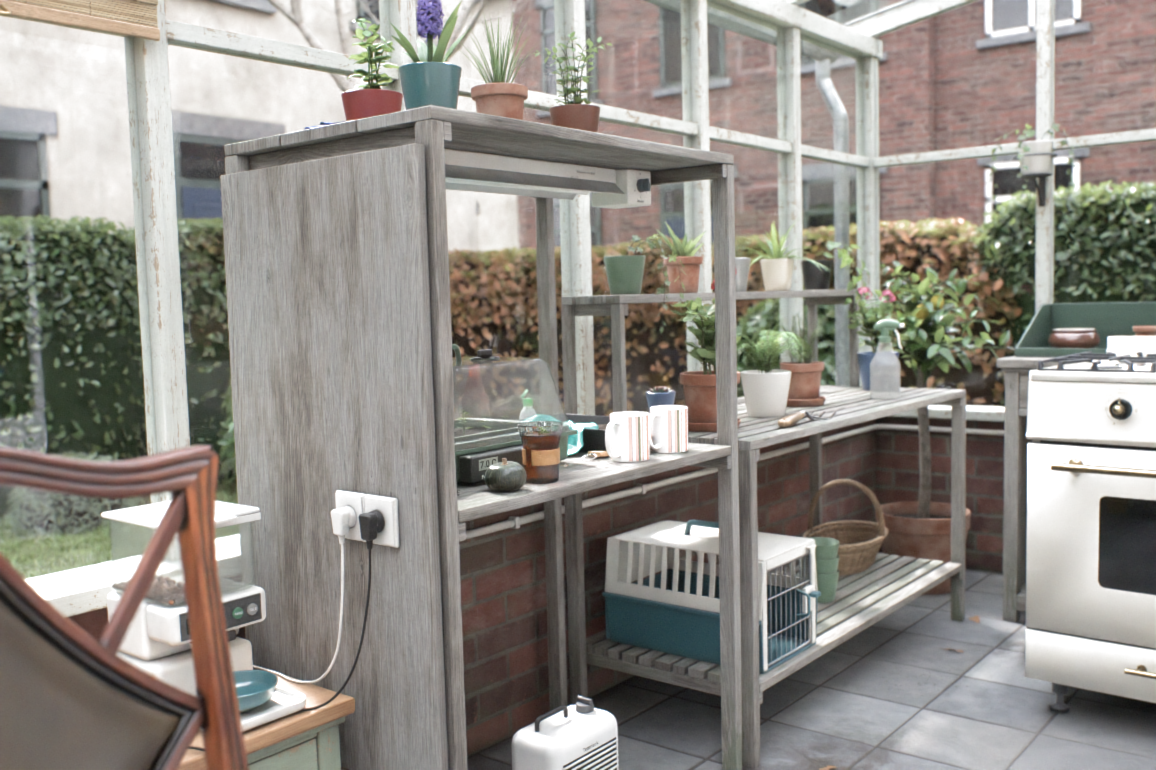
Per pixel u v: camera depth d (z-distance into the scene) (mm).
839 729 2758
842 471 4250
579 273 2971
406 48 1853
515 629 2773
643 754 2641
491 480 1886
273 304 1923
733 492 2417
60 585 1886
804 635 2836
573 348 2800
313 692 1837
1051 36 3978
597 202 2441
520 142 1951
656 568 3057
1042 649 2749
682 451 2325
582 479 2010
